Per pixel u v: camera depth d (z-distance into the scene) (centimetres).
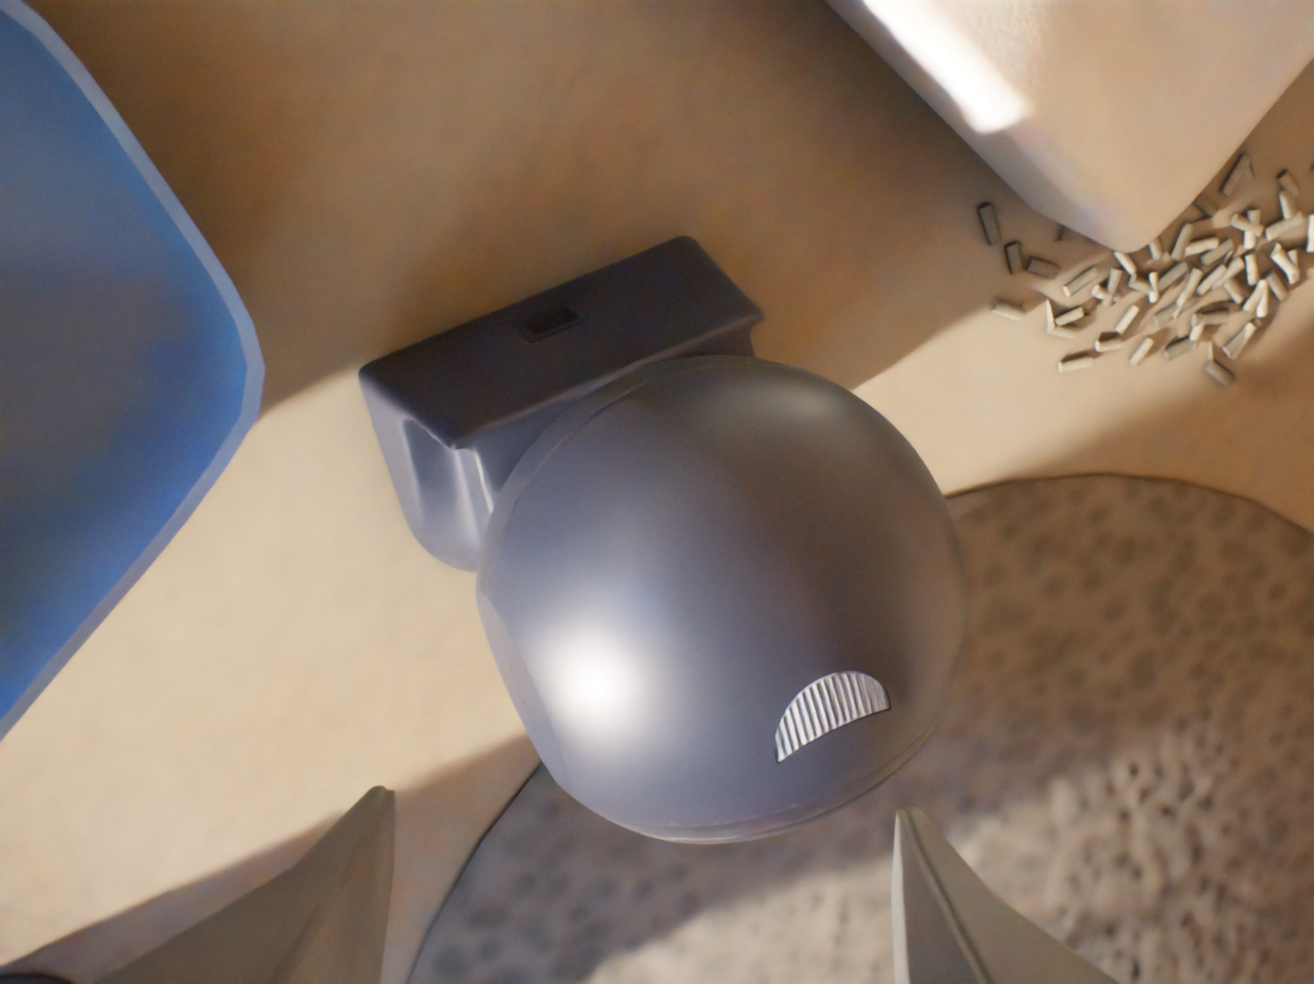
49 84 40.8
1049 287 54.0
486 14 44.8
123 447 43.9
